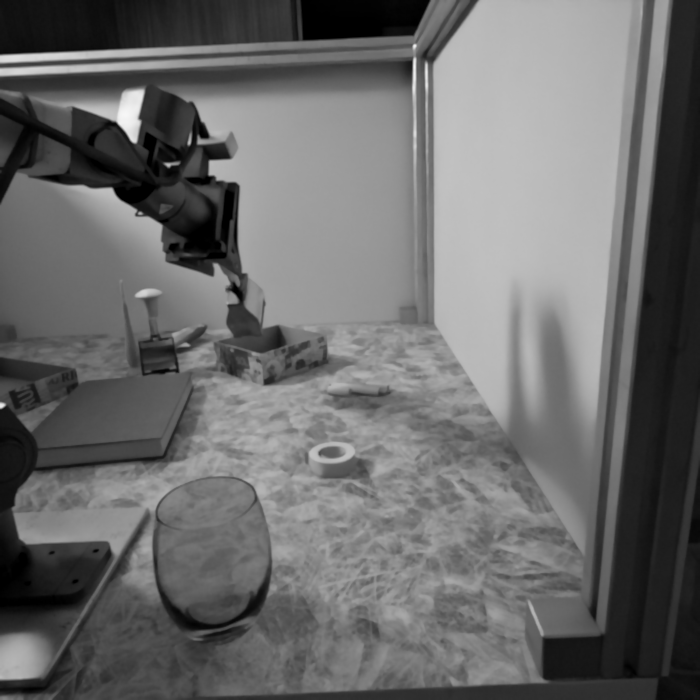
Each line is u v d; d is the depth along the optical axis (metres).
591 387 0.460
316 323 1.357
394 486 0.621
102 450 0.701
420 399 0.864
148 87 0.551
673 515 0.338
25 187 1.262
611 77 0.402
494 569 0.482
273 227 1.292
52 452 0.694
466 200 0.904
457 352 1.041
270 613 0.444
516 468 0.647
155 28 2.489
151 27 2.488
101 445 0.699
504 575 0.474
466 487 0.612
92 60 1.163
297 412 0.836
